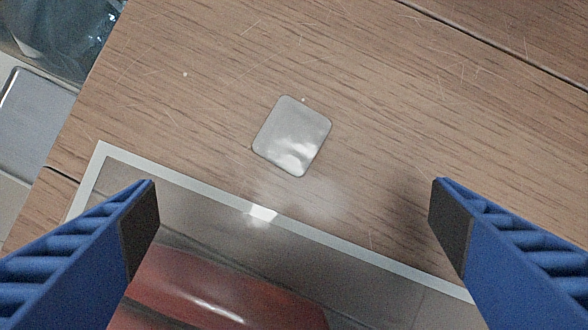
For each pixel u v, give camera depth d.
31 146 0.589
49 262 0.084
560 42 0.217
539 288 0.078
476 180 0.213
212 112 0.217
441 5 0.219
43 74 0.599
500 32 0.218
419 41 0.218
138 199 0.119
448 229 0.121
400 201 0.213
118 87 0.219
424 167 0.214
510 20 0.218
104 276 0.097
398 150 0.215
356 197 0.214
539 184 0.213
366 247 0.212
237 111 0.217
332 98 0.217
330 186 0.214
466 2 0.219
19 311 0.067
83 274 0.087
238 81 0.218
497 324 0.094
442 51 0.218
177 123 0.217
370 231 0.212
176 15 0.221
